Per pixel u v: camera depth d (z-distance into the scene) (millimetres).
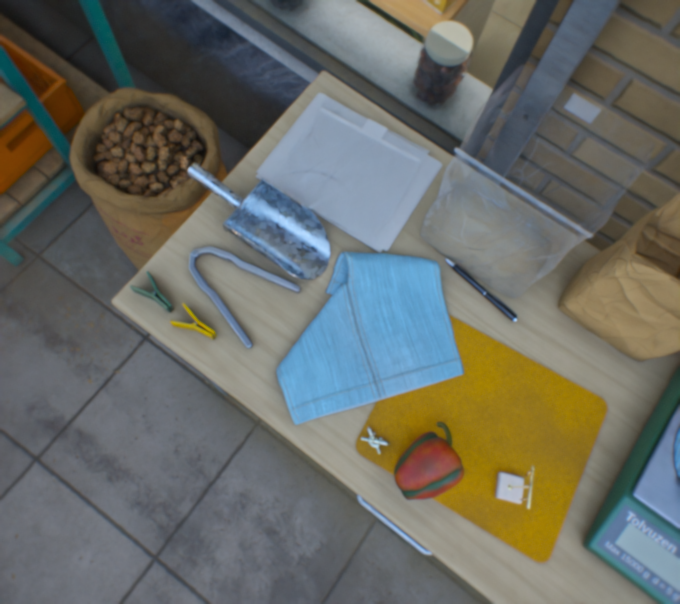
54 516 1490
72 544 1473
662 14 755
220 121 1820
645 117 879
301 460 1565
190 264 858
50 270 1687
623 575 763
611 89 876
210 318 848
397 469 763
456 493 791
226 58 1497
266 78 1450
